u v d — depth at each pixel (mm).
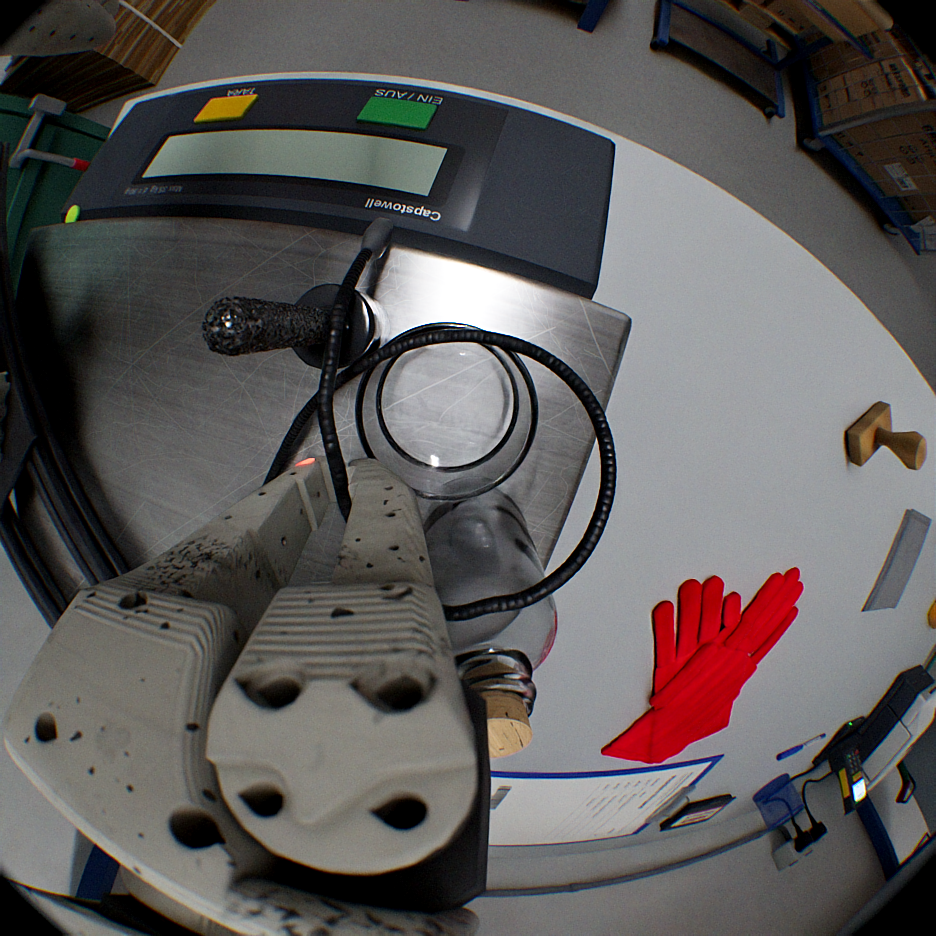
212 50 699
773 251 199
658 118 842
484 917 306
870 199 825
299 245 135
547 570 259
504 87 830
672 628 270
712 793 392
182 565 59
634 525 252
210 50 697
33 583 161
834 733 399
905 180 476
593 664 285
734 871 330
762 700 323
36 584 163
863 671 343
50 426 148
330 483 100
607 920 289
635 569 261
